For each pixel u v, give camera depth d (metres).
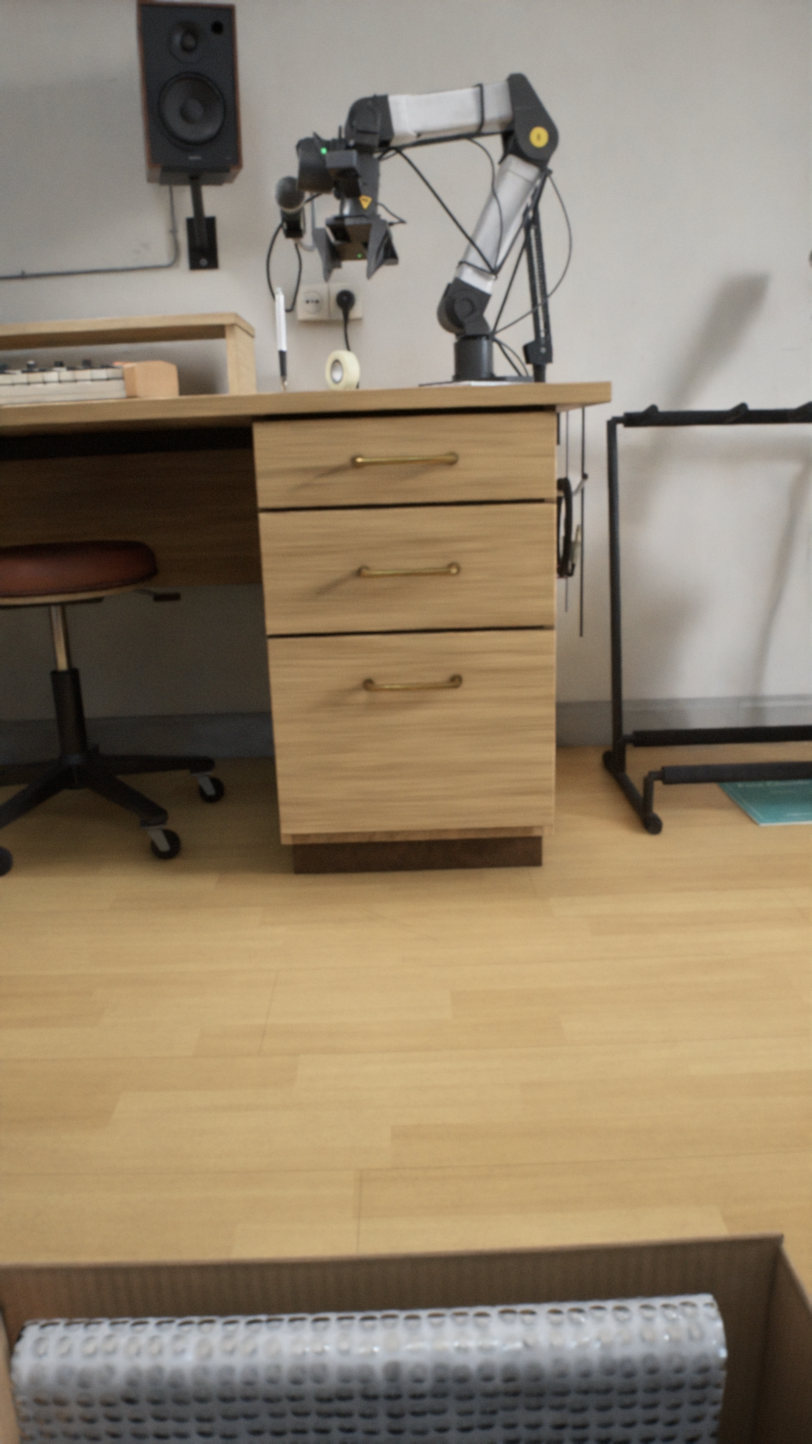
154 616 2.156
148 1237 0.859
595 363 2.017
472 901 1.489
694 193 1.928
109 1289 0.492
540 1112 1.010
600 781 1.989
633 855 1.630
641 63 1.865
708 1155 0.936
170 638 2.169
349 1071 1.090
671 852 1.636
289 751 1.483
